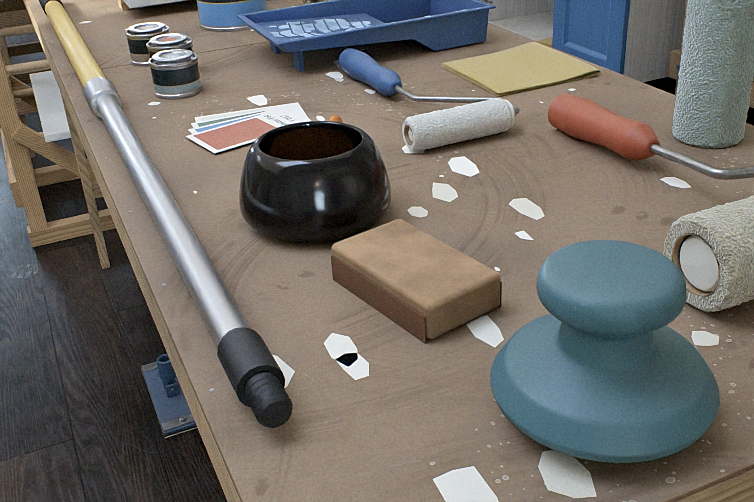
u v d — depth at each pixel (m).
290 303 0.557
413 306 0.507
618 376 0.409
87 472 1.497
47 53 1.217
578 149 0.758
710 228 0.494
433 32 1.040
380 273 0.532
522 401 0.416
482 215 0.654
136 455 1.529
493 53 1.018
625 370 0.410
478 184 0.704
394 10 1.171
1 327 1.928
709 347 0.491
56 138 2.111
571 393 0.407
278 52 1.083
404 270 0.532
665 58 2.947
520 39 1.085
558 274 0.407
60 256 2.215
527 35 3.494
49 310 1.982
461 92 0.914
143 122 0.882
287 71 1.015
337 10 1.137
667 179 0.693
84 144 0.908
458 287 0.511
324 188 0.601
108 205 0.786
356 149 0.618
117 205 0.705
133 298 2.010
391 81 0.888
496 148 0.771
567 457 0.418
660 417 0.395
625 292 0.389
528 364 0.430
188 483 1.460
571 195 0.677
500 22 3.702
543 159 0.743
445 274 0.525
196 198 0.709
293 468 0.421
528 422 0.411
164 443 1.553
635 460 0.394
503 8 3.729
